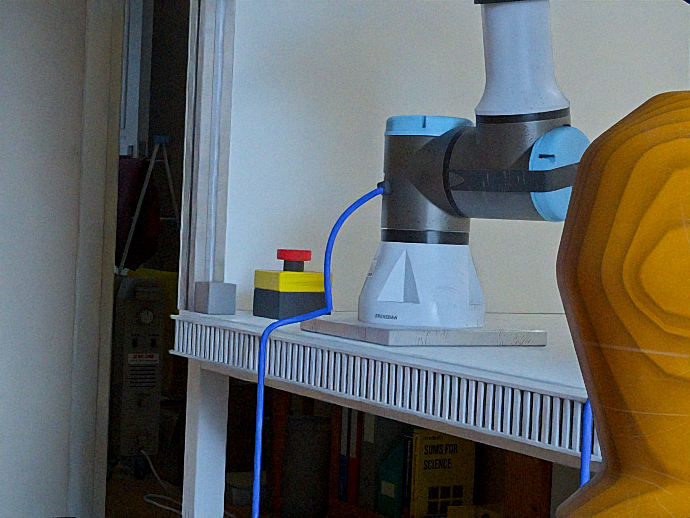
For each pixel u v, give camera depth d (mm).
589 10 2114
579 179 379
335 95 1930
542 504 3478
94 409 2753
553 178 1409
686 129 360
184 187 1838
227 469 4717
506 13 1416
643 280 355
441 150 1488
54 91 2708
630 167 362
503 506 3445
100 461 2768
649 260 354
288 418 4405
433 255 1505
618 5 2137
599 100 2128
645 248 355
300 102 1907
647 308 356
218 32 1817
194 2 1825
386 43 1962
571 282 373
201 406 1808
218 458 1821
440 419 1268
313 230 1923
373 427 3967
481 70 2033
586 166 377
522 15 1414
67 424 2746
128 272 5594
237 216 1873
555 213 1423
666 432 363
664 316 354
